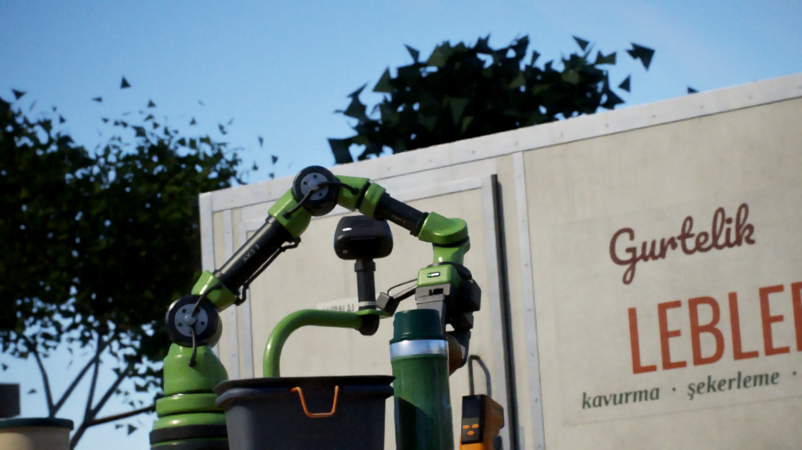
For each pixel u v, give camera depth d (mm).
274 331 3114
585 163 5660
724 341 5373
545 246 5691
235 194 6272
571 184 5674
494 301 5721
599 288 5586
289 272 6102
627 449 5478
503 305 5727
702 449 5365
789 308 5290
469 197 5812
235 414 2459
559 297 5646
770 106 5393
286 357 6066
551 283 5666
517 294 5717
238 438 2457
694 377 5404
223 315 6238
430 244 5858
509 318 5720
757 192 5380
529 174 5748
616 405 5512
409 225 2965
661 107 5557
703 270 5432
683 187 5495
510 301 5725
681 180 5501
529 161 5753
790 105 5363
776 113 5381
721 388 5359
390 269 5918
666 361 5452
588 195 5642
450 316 2907
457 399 5744
